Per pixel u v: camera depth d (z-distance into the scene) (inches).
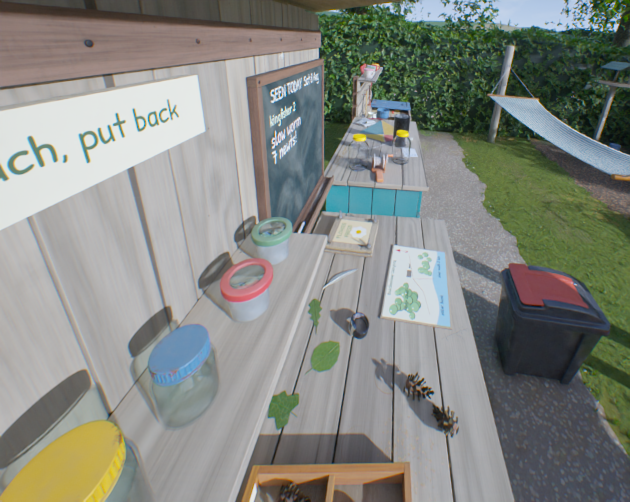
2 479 8.83
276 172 26.77
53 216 9.60
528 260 83.83
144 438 11.72
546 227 100.45
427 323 30.98
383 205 53.34
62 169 9.27
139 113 11.92
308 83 34.34
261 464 20.05
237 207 21.54
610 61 183.86
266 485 18.94
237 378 13.98
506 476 20.60
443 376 26.38
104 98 10.42
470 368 27.25
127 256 12.53
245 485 19.08
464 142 178.99
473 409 24.21
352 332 28.91
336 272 36.65
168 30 13.35
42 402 9.73
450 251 42.26
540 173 144.37
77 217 10.35
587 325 46.79
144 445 11.53
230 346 15.33
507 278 54.73
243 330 16.19
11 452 8.99
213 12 16.90
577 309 46.98
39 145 8.61
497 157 159.85
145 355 13.98
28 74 8.40
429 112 194.38
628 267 84.94
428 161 145.72
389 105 163.09
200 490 10.56
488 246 88.09
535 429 46.57
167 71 13.87
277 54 26.40
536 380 53.51
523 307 47.71
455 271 38.65
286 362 26.29
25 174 8.33
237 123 20.55
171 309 15.50
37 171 8.61
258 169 23.61
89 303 11.04
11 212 8.09
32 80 8.50
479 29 184.33
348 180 50.59
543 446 44.66
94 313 11.27
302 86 32.20
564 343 50.03
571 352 50.70
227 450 11.61
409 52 180.99
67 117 9.29
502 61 183.64
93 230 10.96
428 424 22.99
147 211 13.39
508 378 53.40
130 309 12.91
